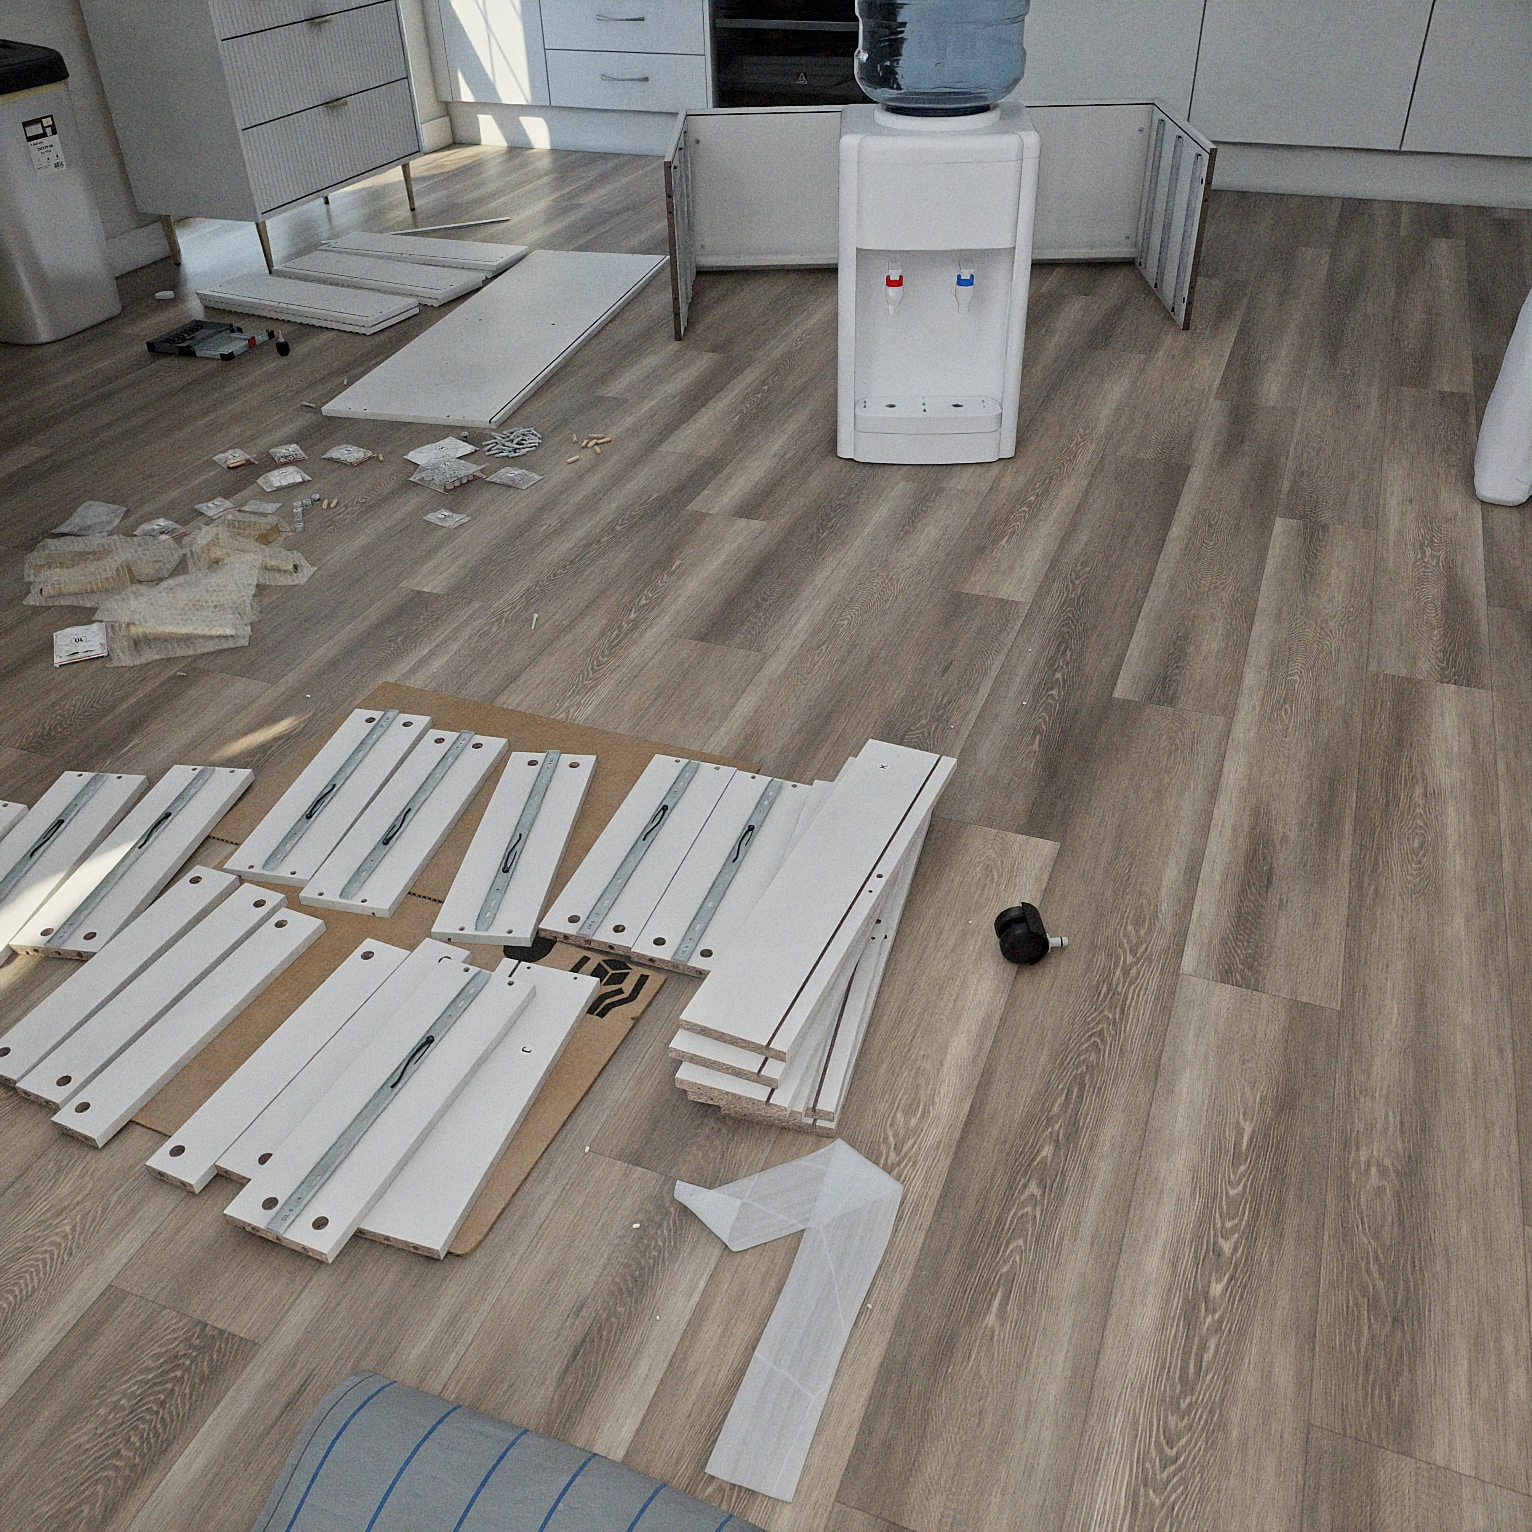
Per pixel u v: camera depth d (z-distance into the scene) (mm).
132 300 3587
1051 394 2889
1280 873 1631
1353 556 2271
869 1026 1449
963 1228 1245
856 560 2304
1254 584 2203
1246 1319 1166
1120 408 2817
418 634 2140
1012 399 2555
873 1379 1131
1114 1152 1309
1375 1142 1311
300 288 3514
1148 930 1557
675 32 4498
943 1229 1245
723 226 3606
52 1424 1117
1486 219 3886
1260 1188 1272
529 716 1936
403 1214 1249
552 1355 1155
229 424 2869
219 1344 1171
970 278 2443
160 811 1758
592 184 4487
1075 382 2942
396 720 1909
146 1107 1378
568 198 4345
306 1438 1041
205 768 1827
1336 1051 1404
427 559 2347
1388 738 1849
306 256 3752
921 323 2562
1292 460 2587
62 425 2888
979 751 1848
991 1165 1301
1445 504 2420
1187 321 3181
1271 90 3972
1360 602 2147
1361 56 3847
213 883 1634
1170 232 3282
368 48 3882
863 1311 1181
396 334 3312
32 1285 1222
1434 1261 1206
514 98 4826
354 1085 1355
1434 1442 1077
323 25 3695
